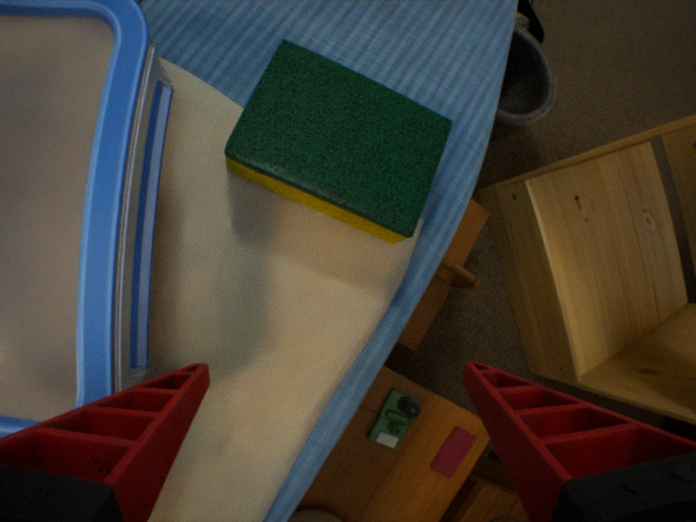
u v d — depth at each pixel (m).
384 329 0.238
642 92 1.446
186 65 0.216
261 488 0.218
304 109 0.198
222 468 0.214
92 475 0.080
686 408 0.710
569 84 1.348
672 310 1.170
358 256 0.235
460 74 0.254
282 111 0.196
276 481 0.220
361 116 0.205
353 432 0.570
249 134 0.191
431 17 0.251
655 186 1.163
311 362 0.227
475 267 1.234
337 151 0.201
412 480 0.587
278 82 0.196
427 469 0.593
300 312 0.227
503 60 0.264
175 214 0.213
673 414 0.721
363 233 0.236
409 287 0.242
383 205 0.204
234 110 0.221
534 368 1.232
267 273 0.223
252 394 0.219
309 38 0.233
